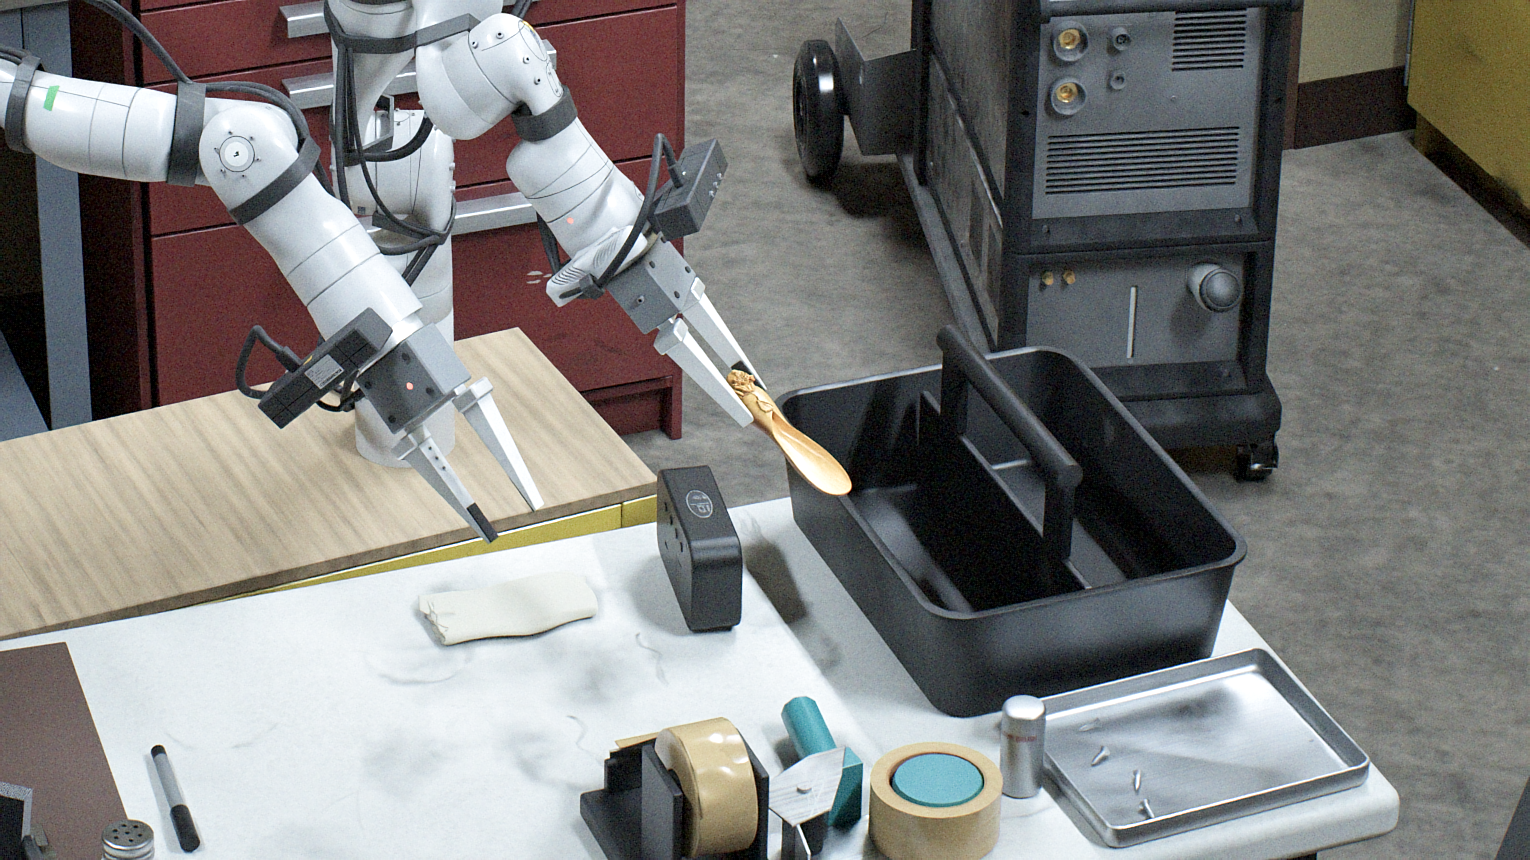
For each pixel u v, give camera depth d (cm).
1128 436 382.4
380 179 395.6
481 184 524.7
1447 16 599.0
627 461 408.2
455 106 347.7
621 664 369.9
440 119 348.5
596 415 415.9
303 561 393.4
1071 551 383.7
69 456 410.4
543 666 369.9
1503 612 509.0
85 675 369.5
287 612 378.0
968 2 542.2
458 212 521.8
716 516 374.2
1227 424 527.4
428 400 334.7
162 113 338.2
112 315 532.9
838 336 572.4
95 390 550.3
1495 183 602.8
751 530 388.8
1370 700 493.4
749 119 629.6
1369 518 528.8
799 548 386.0
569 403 418.0
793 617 376.0
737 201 607.0
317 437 413.0
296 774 356.1
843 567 377.7
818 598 378.6
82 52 527.8
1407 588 514.4
